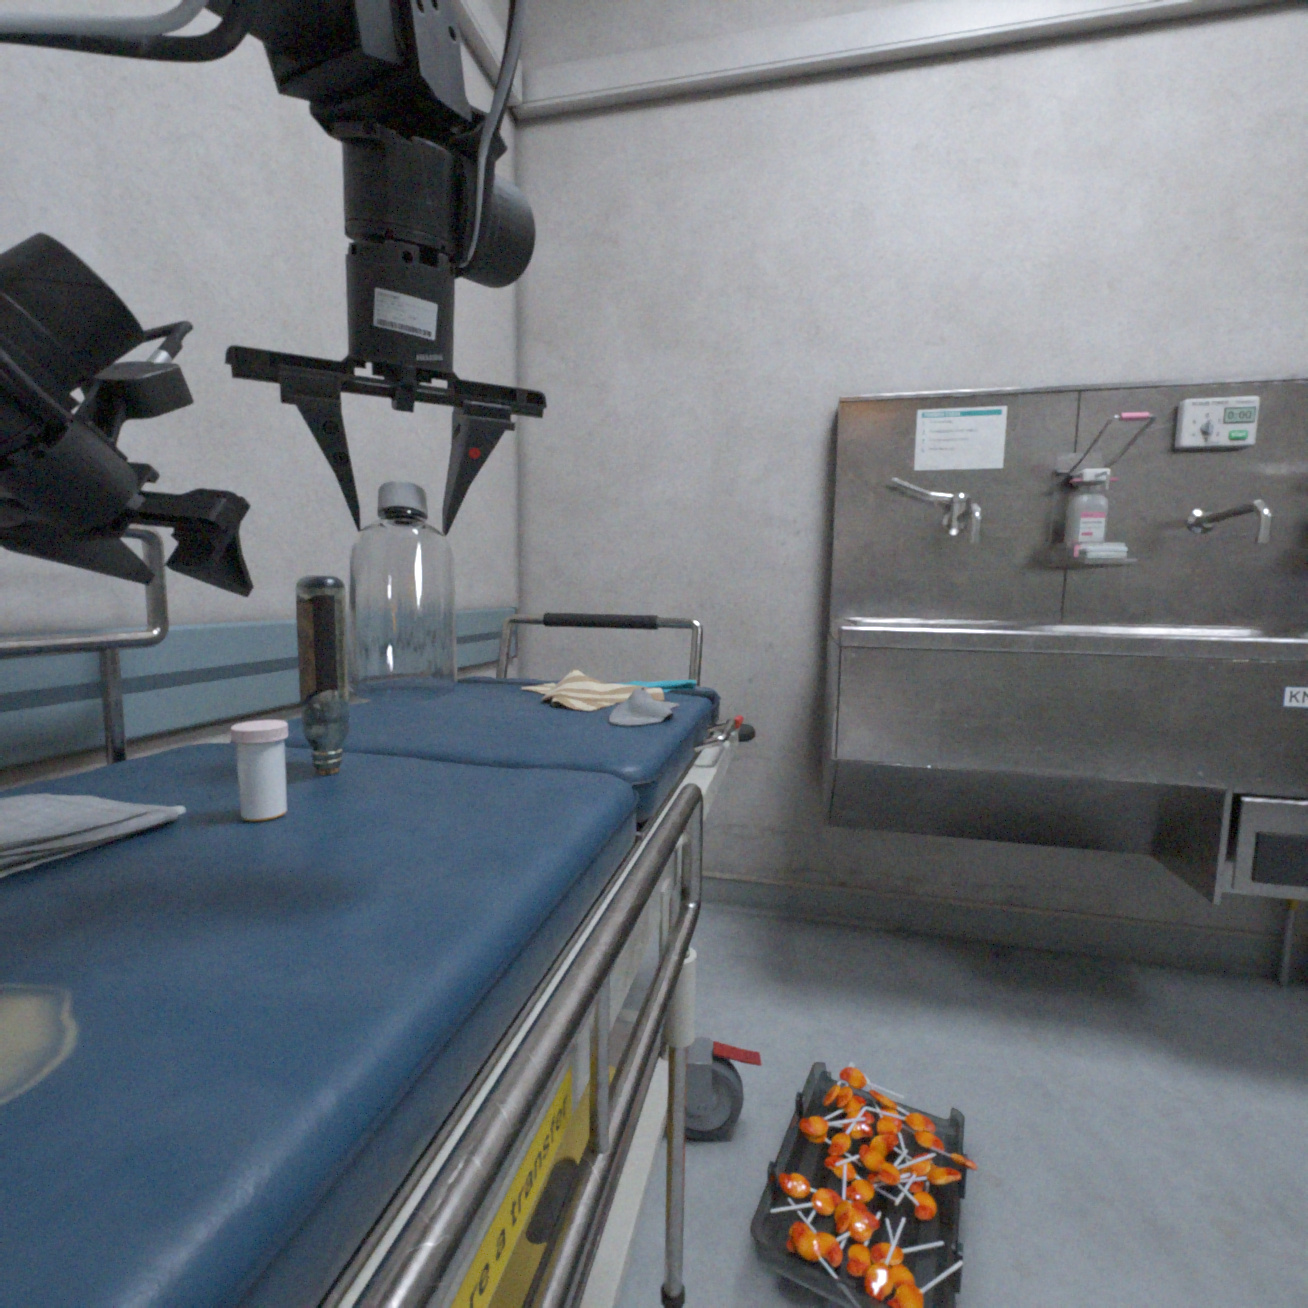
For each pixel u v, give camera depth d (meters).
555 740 0.809
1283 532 1.503
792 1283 0.906
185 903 0.382
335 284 1.205
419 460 1.485
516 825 0.516
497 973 0.349
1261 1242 0.974
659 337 1.853
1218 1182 1.073
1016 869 1.782
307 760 0.698
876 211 1.697
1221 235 1.539
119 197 0.828
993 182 1.632
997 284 1.652
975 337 1.675
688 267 1.816
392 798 0.577
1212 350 1.565
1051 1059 1.352
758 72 1.691
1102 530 1.487
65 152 0.767
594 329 1.892
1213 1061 1.354
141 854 0.450
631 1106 0.411
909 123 1.660
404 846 0.471
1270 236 1.518
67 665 0.771
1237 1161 1.114
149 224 0.867
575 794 0.597
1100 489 1.577
